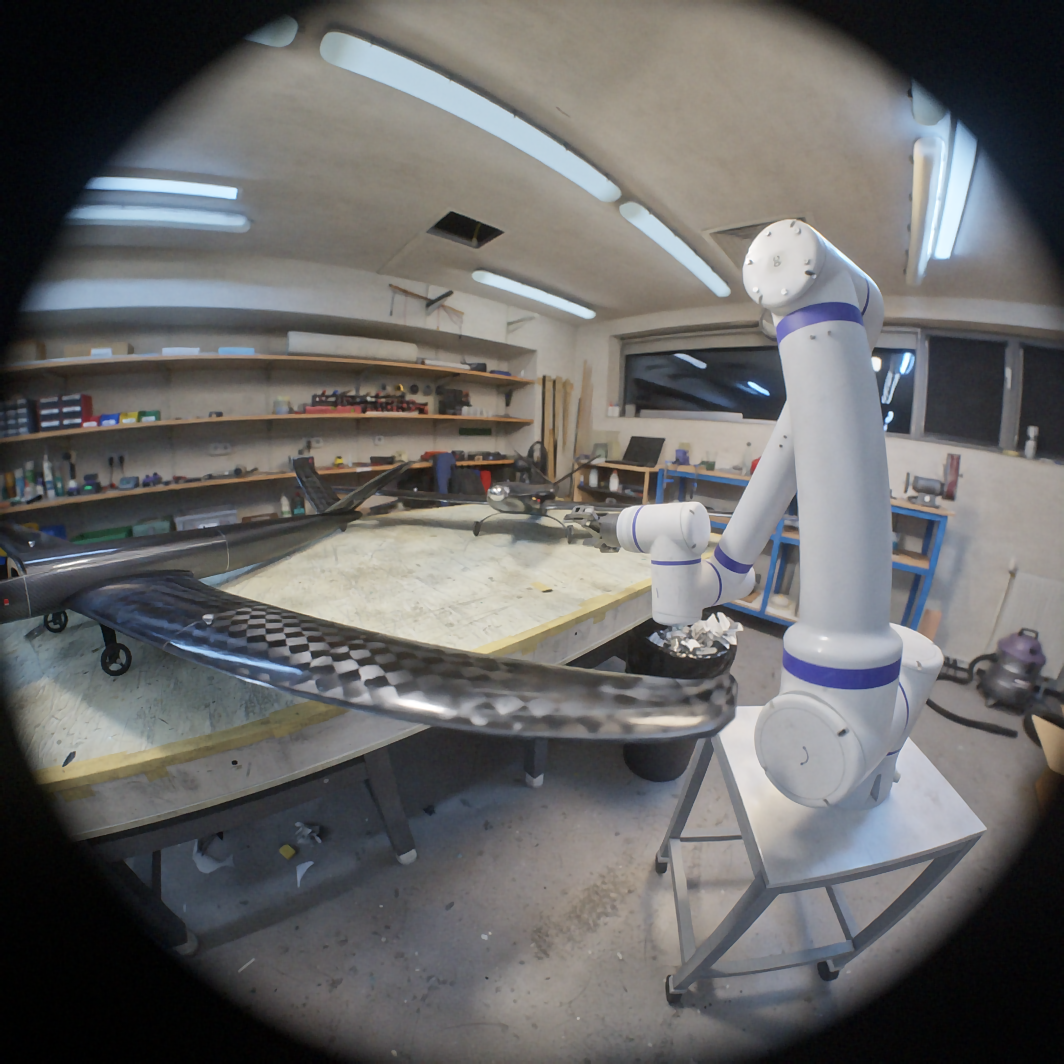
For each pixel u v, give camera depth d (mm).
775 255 361
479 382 3453
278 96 619
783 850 391
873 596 337
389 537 1322
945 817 355
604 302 2836
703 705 344
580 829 1033
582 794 1178
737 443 2691
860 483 340
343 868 796
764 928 640
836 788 312
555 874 871
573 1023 461
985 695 1351
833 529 362
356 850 865
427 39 544
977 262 1008
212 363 1745
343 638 438
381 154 1024
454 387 3333
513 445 3779
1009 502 1378
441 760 1295
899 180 788
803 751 360
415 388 2965
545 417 3508
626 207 1363
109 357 1208
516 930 696
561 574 1048
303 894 682
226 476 1969
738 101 706
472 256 2040
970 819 331
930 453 1717
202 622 392
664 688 385
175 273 1328
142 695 380
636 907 760
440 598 857
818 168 899
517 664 435
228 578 844
